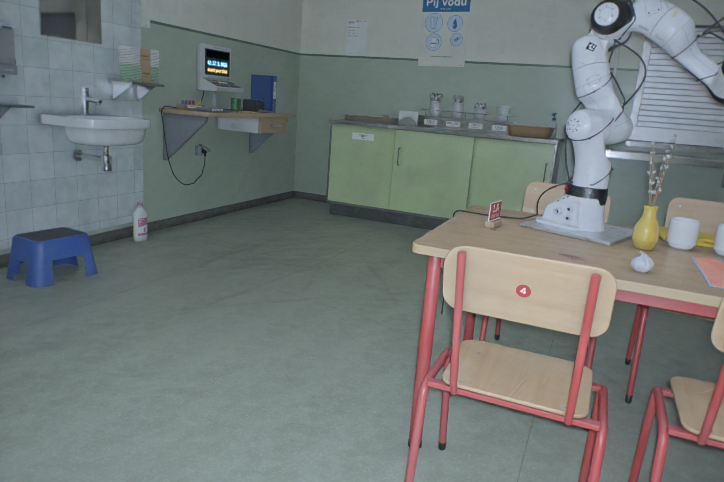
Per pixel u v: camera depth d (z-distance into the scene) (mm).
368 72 5241
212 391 1939
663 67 4455
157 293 2816
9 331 2271
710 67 1720
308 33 5403
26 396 1820
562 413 1237
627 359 2397
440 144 4545
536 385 1346
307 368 2158
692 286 1337
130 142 3202
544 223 1918
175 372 2049
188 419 1764
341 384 2057
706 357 2561
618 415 1993
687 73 4399
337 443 1701
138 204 3676
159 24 3758
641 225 1674
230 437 1689
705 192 4356
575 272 1085
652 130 4562
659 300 1367
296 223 4621
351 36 5239
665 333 2818
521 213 2143
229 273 3214
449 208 4616
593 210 1833
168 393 1905
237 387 1979
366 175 4869
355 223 4798
